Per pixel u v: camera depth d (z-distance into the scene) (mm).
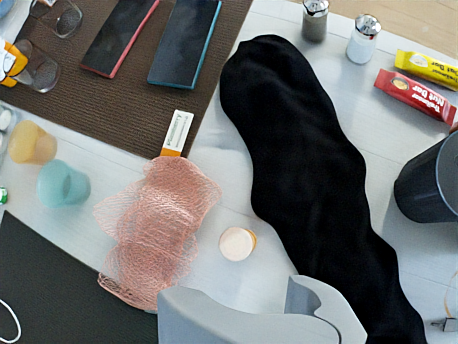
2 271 492
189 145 473
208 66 489
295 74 433
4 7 547
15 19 589
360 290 383
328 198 414
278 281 427
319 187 409
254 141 448
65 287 468
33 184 509
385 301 365
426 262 400
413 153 426
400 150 430
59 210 493
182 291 211
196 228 455
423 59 423
